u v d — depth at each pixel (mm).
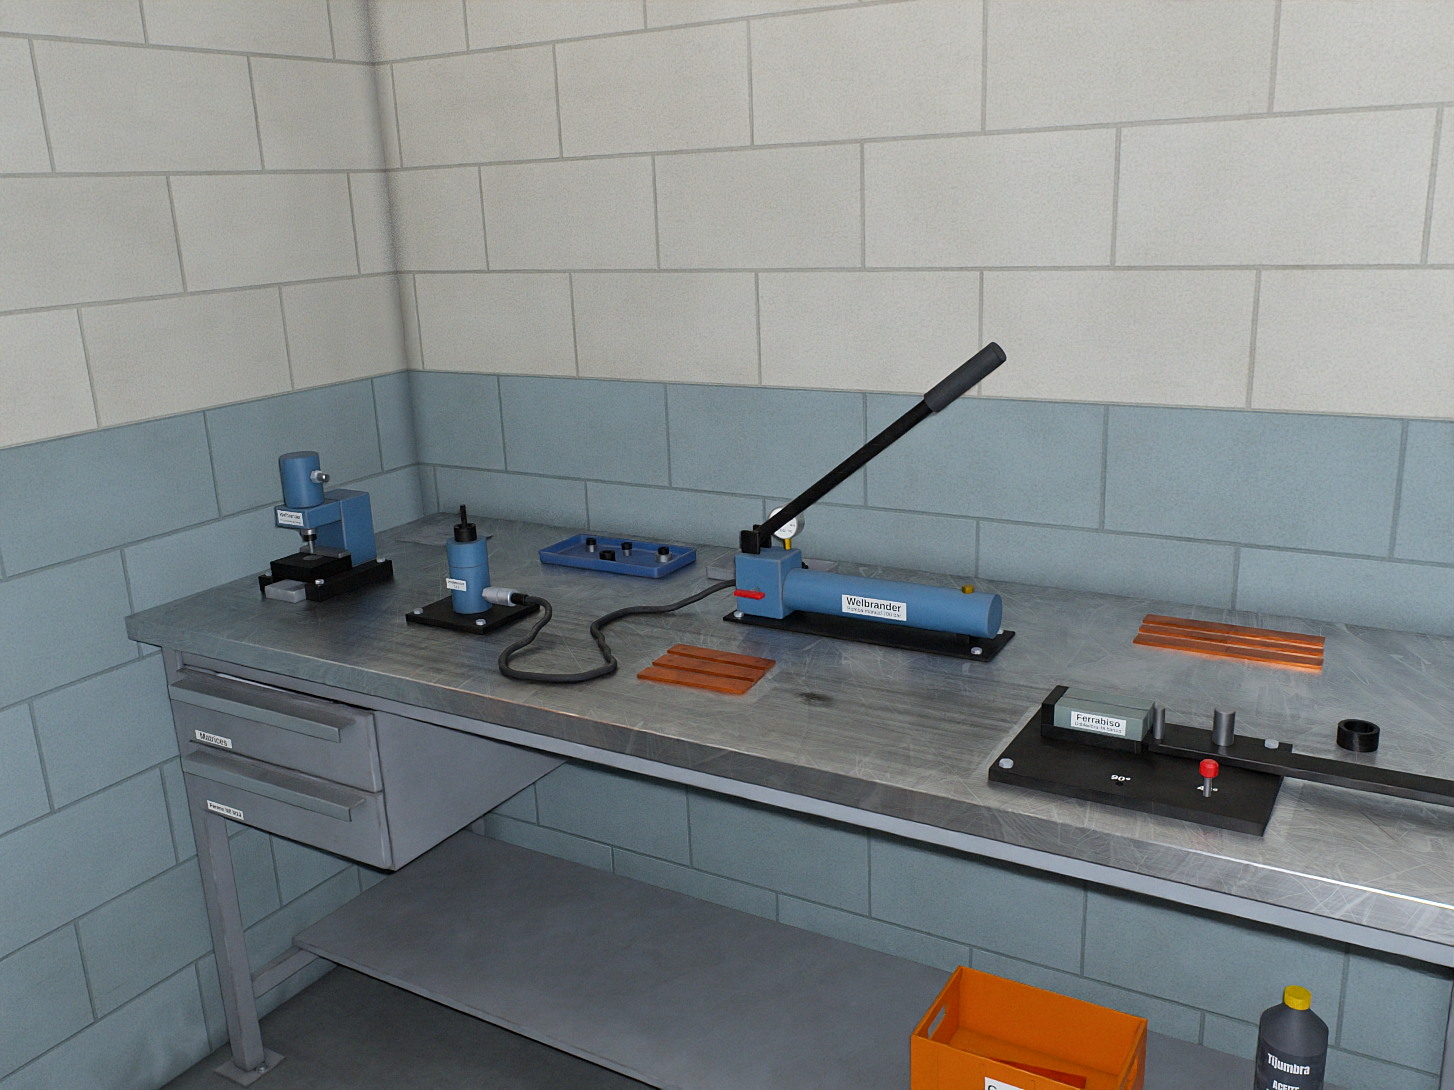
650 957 2303
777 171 2078
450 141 2414
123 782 2161
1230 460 1826
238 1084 2297
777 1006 2150
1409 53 1589
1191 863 1225
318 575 2121
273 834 2455
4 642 1957
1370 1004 1925
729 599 2024
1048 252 1884
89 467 2046
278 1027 2452
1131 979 2124
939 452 2058
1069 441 1942
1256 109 1693
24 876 2026
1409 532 1729
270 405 2339
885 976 2218
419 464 2681
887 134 1966
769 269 2132
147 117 2067
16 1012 2039
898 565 2151
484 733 1766
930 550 2112
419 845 1990
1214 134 1727
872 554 2171
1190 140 1745
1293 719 1497
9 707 1975
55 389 1983
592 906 2476
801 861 2424
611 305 2319
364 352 2522
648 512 2398
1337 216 1676
